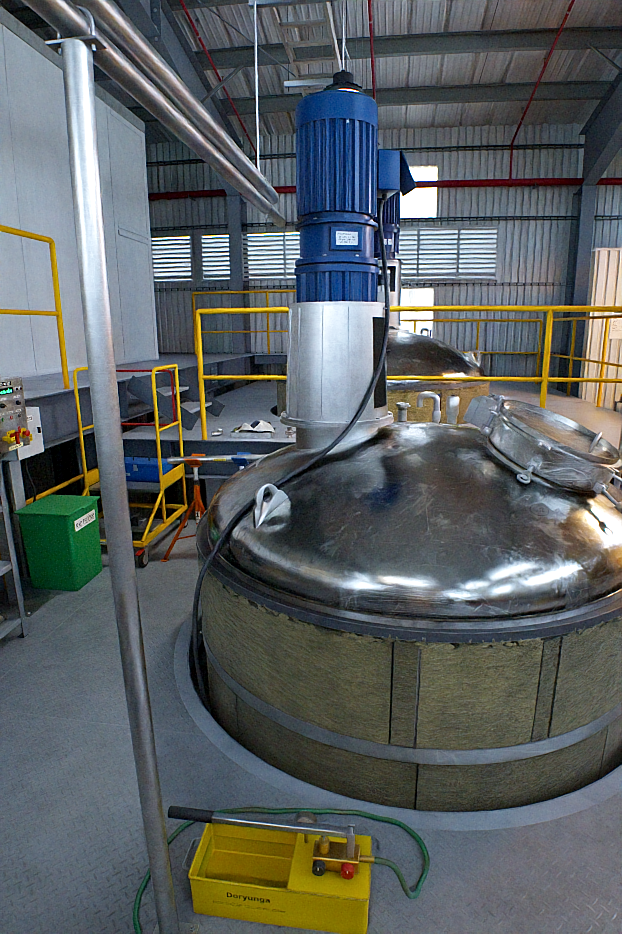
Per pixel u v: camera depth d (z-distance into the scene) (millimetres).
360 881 1421
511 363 9731
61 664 2651
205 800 1867
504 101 7789
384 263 2559
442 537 1894
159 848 1280
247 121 8851
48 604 3247
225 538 2260
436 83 7818
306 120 2300
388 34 6727
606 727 2056
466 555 1836
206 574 2350
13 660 2677
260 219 9668
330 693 1905
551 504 2075
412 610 1792
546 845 1673
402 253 9451
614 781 1912
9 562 2794
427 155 9075
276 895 1414
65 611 3166
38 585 3435
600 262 6617
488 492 2078
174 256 10040
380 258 5681
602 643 1874
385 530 1944
